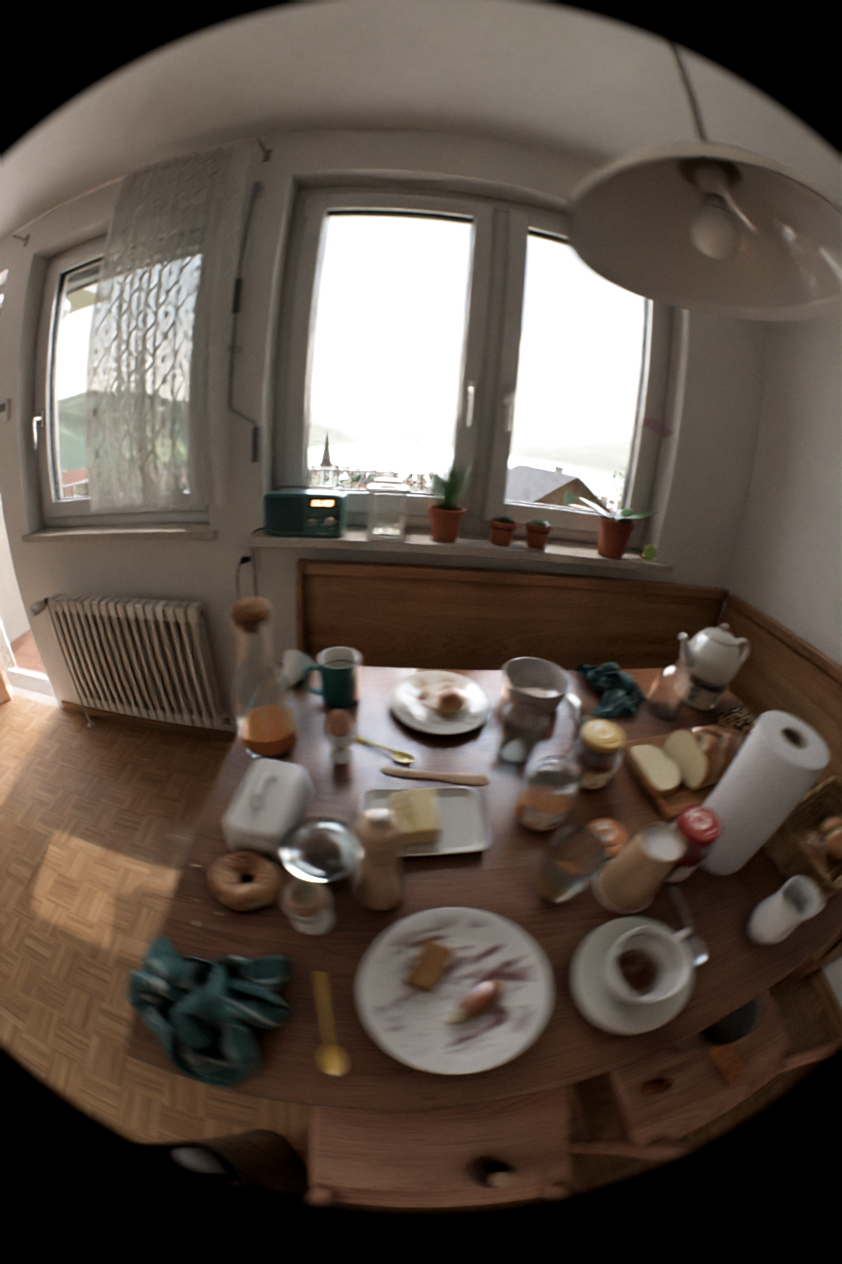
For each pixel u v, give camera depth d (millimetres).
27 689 1467
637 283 381
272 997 231
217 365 853
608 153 588
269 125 532
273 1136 221
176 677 1266
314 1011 240
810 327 689
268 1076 159
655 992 227
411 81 399
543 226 861
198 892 342
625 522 1138
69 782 1071
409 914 366
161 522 1221
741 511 1226
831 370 667
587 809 523
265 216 745
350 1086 165
